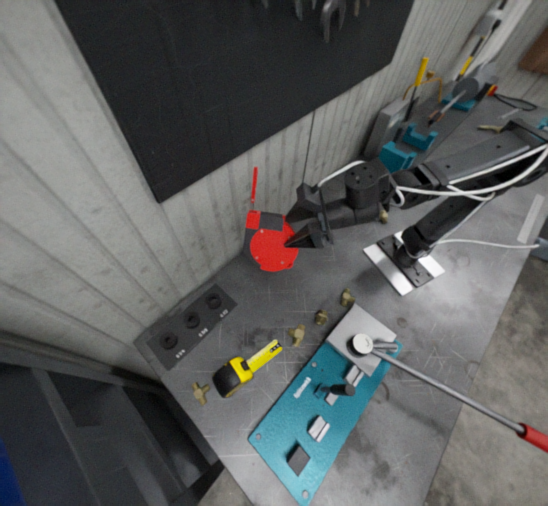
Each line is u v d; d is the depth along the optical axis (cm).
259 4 39.8
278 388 62.3
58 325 48.7
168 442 82.1
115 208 43.1
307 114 66.7
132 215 46.4
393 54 83.1
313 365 63.5
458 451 127.9
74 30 26.9
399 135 108.1
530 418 137.0
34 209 34.5
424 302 75.9
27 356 42.7
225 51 39.9
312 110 67.4
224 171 57.9
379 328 67.5
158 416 85.8
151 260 57.2
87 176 36.9
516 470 125.4
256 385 62.5
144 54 32.3
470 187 58.9
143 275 58.1
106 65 30.2
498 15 128.4
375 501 52.0
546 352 155.7
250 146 57.5
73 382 56.1
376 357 63.5
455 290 78.4
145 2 29.7
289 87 55.6
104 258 47.4
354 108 88.0
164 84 36.1
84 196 38.2
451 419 60.0
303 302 74.8
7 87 26.7
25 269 38.3
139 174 42.7
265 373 64.0
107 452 54.2
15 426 37.7
